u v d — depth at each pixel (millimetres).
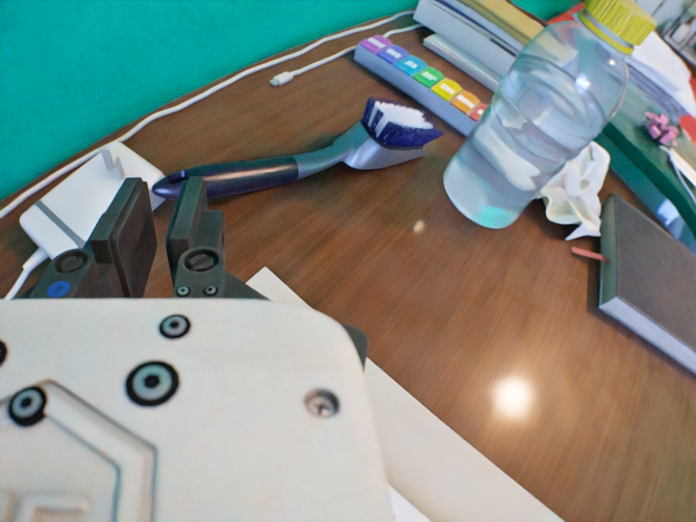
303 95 376
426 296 297
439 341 281
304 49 412
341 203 319
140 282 116
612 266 351
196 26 317
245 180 277
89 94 276
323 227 303
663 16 2086
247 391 53
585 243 382
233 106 345
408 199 341
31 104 236
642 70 830
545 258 352
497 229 353
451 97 399
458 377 270
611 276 345
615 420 285
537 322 313
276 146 333
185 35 315
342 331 68
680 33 1788
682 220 440
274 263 278
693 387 329
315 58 415
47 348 50
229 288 96
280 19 399
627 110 482
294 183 317
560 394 284
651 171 441
